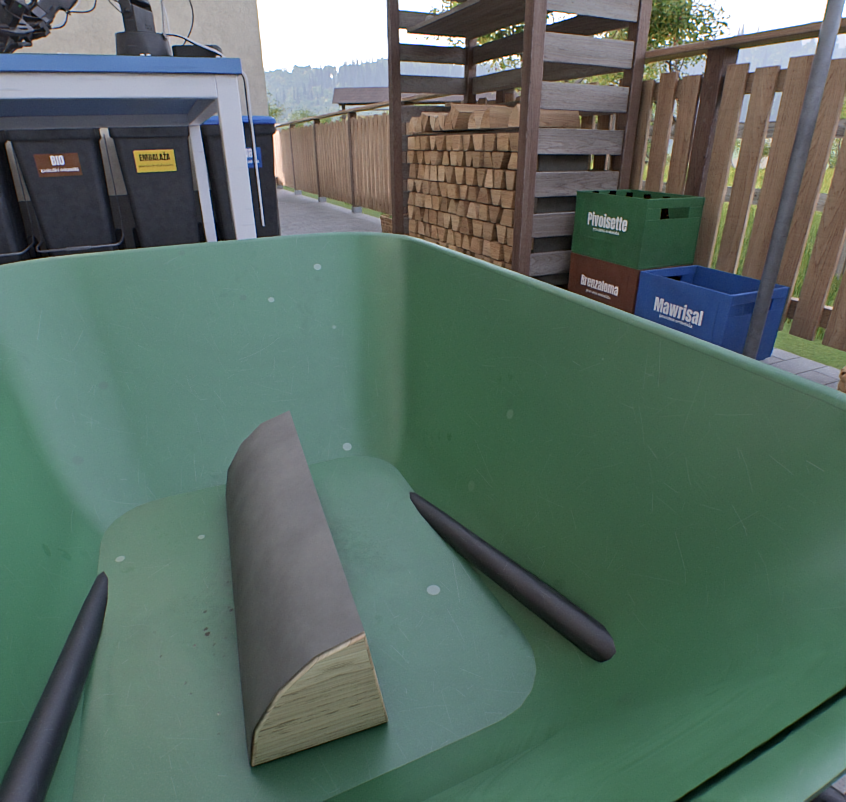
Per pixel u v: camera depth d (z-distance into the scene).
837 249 1.697
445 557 0.533
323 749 0.360
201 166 2.224
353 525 0.578
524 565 0.482
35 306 0.671
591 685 0.370
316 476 0.664
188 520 0.586
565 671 0.396
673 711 0.229
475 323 0.619
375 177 5.340
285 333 0.767
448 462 0.614
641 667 0.336
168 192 3.530
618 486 0.414
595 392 0.451
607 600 0.401
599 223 2.162
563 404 0.480
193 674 0.412
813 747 0.126
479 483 0.560
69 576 0.482
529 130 2.111
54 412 0.616
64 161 3.212
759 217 1.915
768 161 1.843
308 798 0.331
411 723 0.377
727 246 2.055
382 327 0.785
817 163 1.699
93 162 3.281
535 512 0.485
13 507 0.474
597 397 0.448
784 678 0.189
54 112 1.792
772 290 1.611
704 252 2.154
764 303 1.629
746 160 1.915
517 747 0.335
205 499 0.621
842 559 0.254
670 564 0.363
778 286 1.828
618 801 0.136
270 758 0.347
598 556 0.418
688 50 2.006
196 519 0.587
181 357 0.711
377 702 0.360
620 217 2.053
